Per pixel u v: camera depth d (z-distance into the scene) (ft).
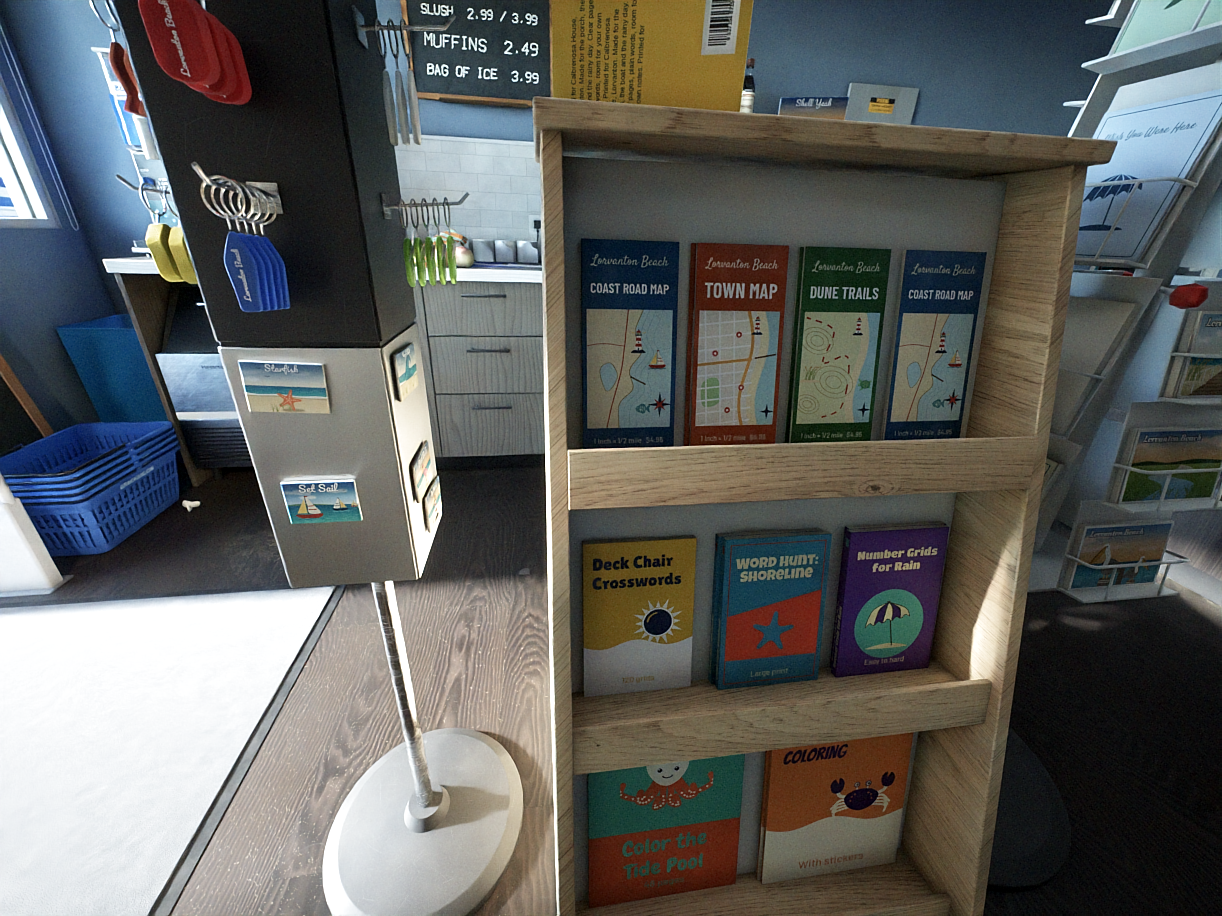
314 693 3.696
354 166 1.327
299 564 1.797
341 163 1.311
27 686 3.647
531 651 4.133
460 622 4.409
